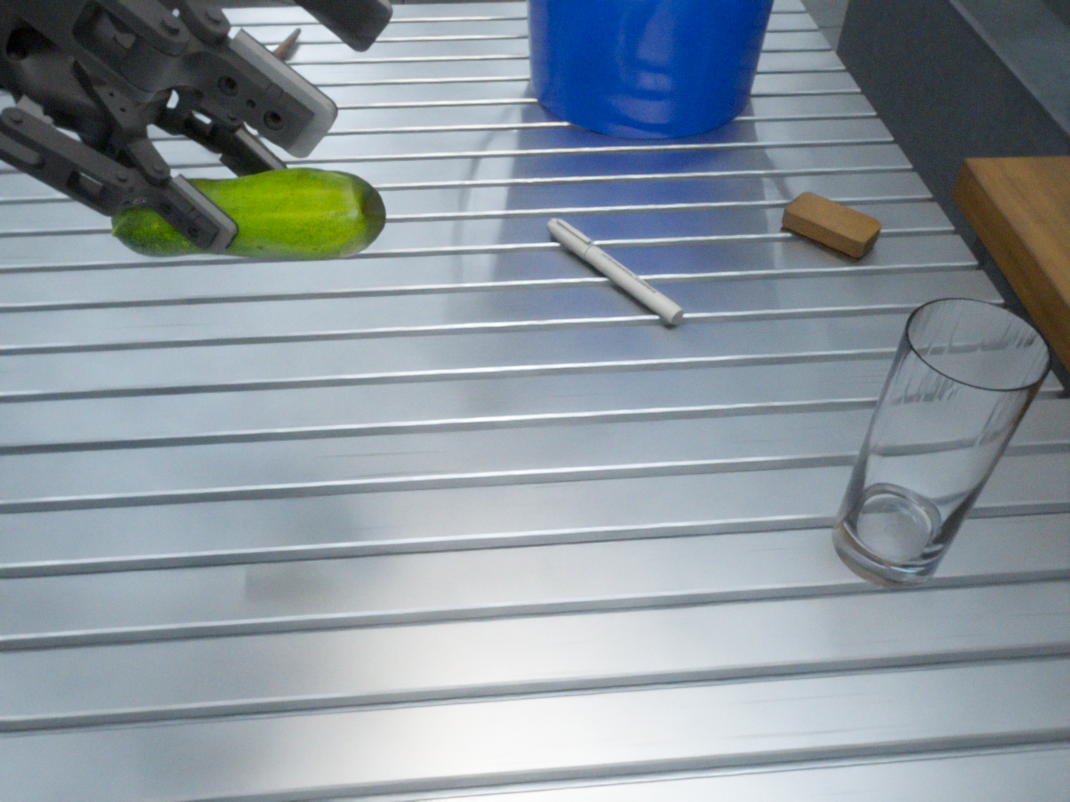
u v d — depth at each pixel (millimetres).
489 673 490
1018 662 499
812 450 601
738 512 565
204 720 483
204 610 514
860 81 1762
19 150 426
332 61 967
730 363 665
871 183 819
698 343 671
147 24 258
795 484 581
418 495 571
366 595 522
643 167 832
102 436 601
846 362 659
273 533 550
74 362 649
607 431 610
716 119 872
